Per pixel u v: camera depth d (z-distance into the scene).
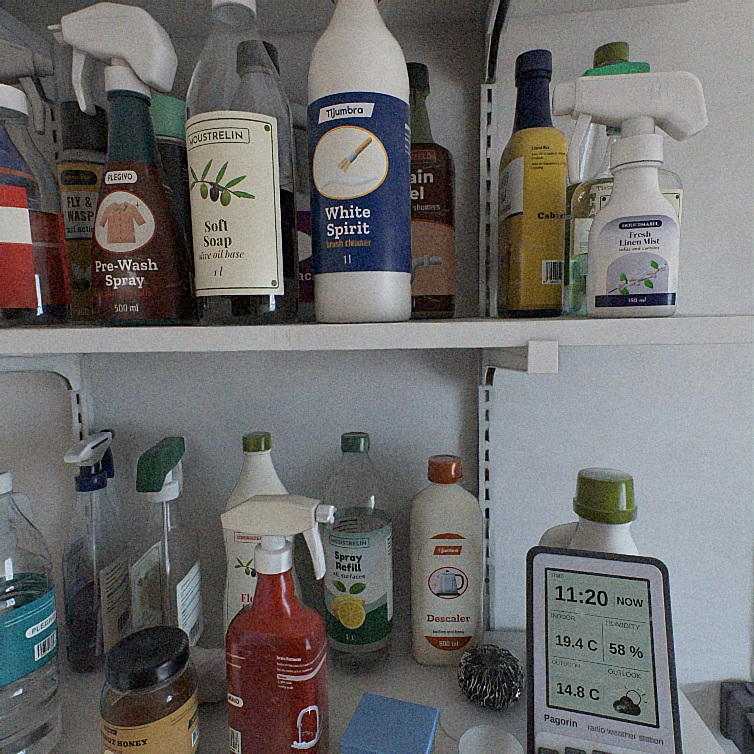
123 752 0.462
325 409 0.697
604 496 0.526
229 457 0.714
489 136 0.646
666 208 0.378
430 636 0.621
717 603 0.684
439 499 0.608
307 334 0.385
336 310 0.407
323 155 0.399
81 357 0.699
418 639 0.626
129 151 0.436
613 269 0.386
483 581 0.690
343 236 0.398
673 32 0.620
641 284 0.382
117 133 0.436
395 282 0.410
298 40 0.651
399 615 0.719
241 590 0.627
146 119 0.445
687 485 0.672
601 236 0.389
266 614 0.468
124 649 0.494
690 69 0.622
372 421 0.694
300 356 0.692
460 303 0.669
